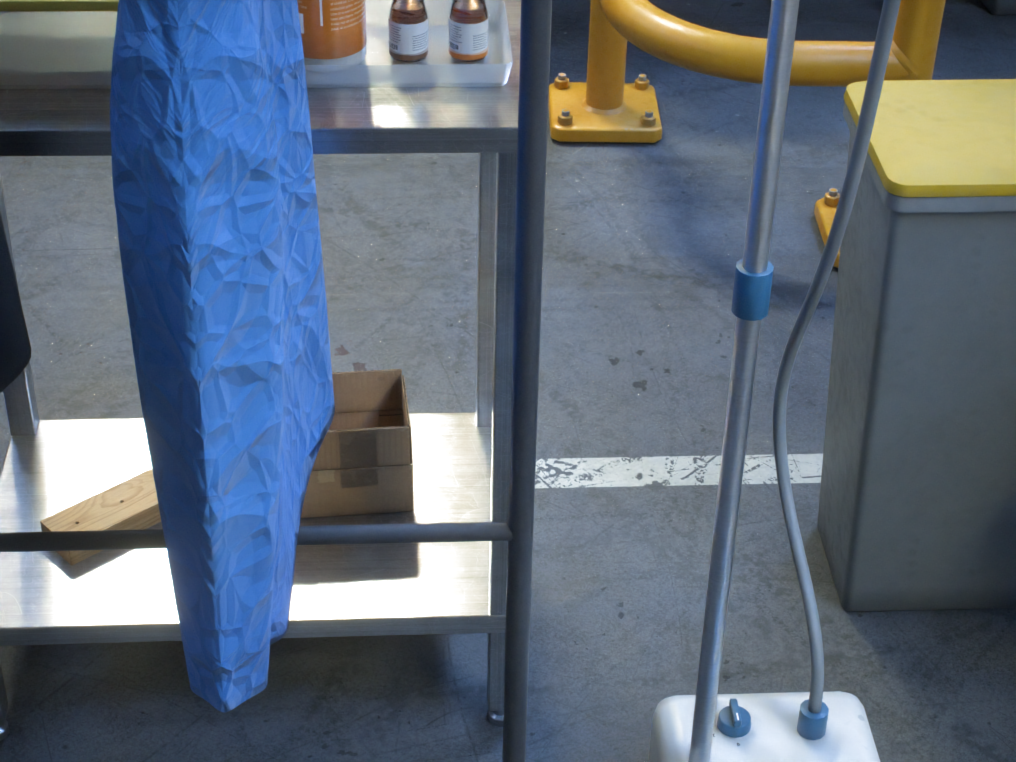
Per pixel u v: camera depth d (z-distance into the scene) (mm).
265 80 1223
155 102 1185
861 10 4369
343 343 3166
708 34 3275
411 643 2556
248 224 1240
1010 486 2495
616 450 2930
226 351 1266
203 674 1395
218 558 1326
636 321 3241
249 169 1225
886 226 2250
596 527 2771
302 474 1765
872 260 2332
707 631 1980
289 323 1719
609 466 2895
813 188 3651
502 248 2002
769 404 3042
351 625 2305
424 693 2477
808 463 2912
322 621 2299
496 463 2172
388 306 3265
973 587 2609
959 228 2232
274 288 1280
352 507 2459
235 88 1198
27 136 1859
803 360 3151
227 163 1209
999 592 2618
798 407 3037
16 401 2566
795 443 2955
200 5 1172
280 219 1270
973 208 2203
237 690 1393
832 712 2184
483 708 2456
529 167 1546
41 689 2470
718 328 3228
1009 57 4168
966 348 2346
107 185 3603
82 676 2491
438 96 1936
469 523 1784
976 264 2266
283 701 2459
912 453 2449
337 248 3426
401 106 1915
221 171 1207
